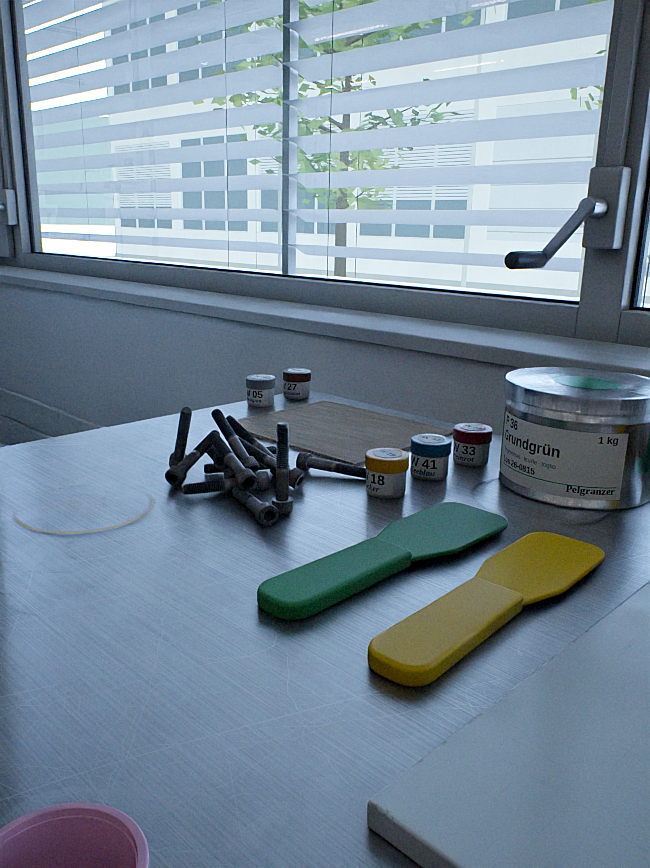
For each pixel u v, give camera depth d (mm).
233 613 422
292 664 374
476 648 392
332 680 362
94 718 331
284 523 550
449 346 963
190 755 309
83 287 1610
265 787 293
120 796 286
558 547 499
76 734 320
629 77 907
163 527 538
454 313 1170
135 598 436
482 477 660
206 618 416
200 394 1402
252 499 564
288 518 559
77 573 465
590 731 311
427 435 662
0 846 210
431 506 568
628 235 958
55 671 364
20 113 2111
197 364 1391
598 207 918
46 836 221
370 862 259
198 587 451
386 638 377
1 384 2065
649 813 268
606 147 942
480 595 424
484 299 1127
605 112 950
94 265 1924
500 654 387
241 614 421
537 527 553
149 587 450
